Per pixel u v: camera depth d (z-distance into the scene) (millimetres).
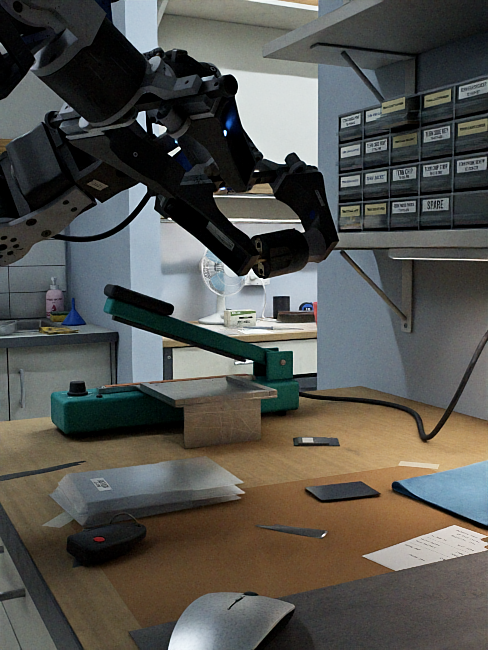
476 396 1089
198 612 455
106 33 477
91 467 847
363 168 1042
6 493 760
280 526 663
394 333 1248
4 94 427
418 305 1192
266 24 3332
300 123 3493
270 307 3510
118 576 567
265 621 446
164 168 598
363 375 1332
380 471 826
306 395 1152
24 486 782
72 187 714
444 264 1134
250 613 451
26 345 2442
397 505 718
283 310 3398
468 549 613
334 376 1413
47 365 2507
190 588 546
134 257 2435
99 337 2542
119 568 581
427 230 932
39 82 2988
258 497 743
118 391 1020
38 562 593
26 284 3026
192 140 679
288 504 722
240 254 632
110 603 524
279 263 645
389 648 461
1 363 2444
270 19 3258
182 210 646
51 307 2999
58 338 2484
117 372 2612
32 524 674
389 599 524
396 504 721
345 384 1383
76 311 2806
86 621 499
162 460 874
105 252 2666
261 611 456
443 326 1143
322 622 493
